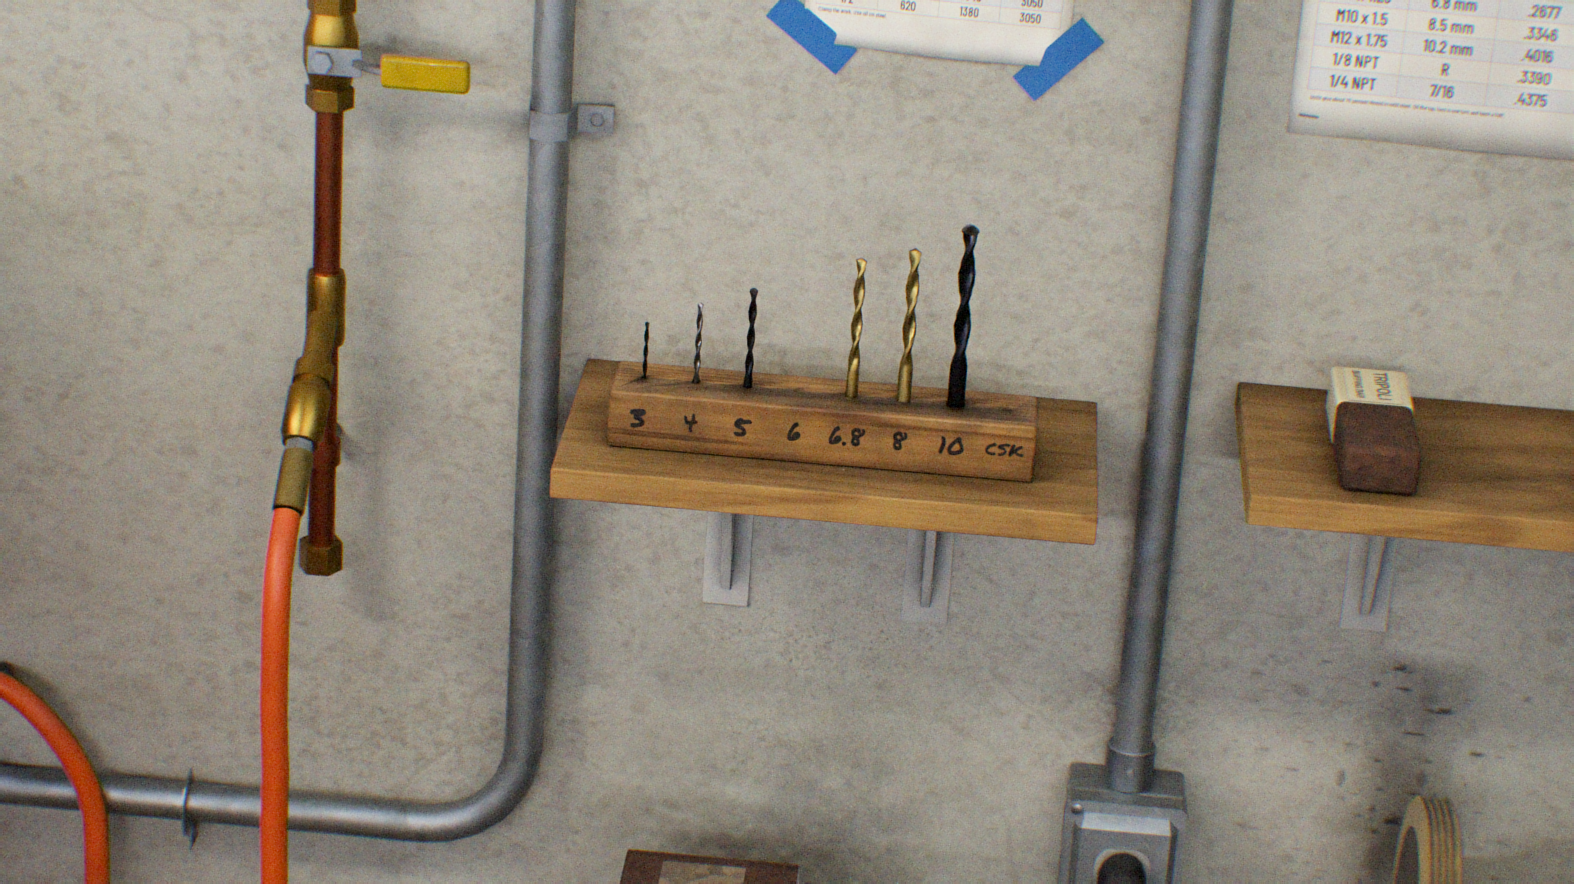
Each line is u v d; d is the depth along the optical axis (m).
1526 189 2.187
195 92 2.226
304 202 2.246
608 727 2.358
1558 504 2.101
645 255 2.242
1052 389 2.254
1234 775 2.338
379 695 2.362
